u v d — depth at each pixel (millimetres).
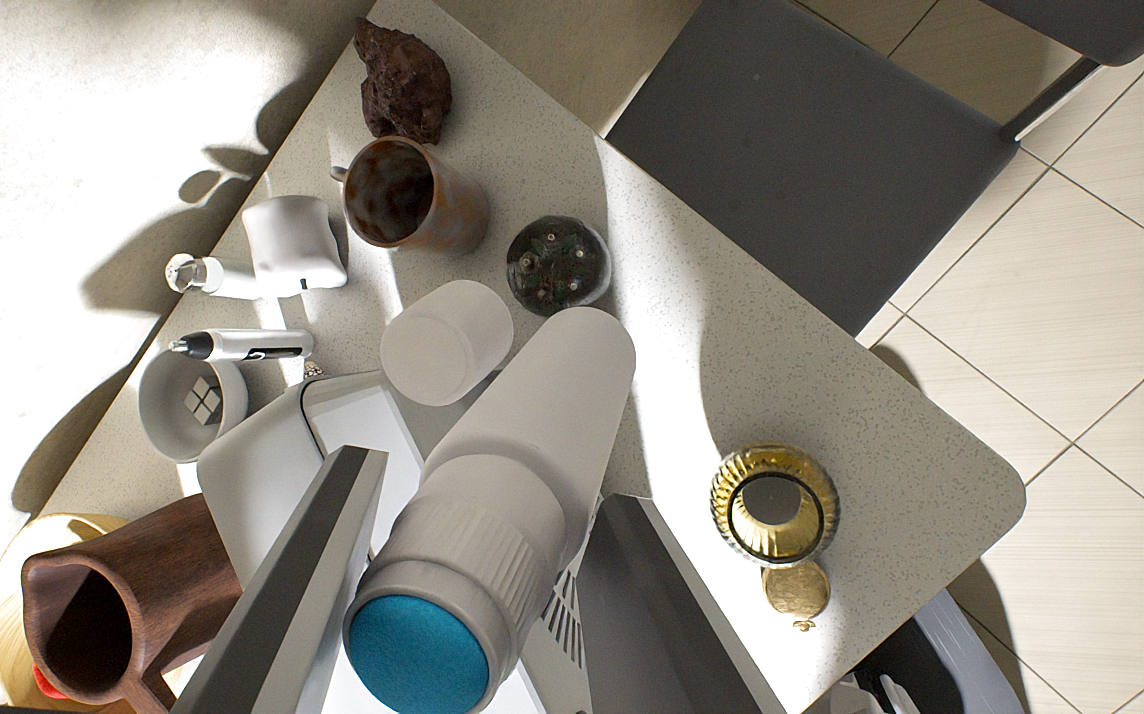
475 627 70
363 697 256
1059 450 983
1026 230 1000
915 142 626
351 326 533
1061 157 985
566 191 470
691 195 699
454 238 446
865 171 641
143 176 501
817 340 411
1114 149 963
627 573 81
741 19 683
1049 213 990
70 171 454
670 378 443
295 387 280
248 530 276
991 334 1014
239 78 505
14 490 639
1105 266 965
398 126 484
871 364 401
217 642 50
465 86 499
